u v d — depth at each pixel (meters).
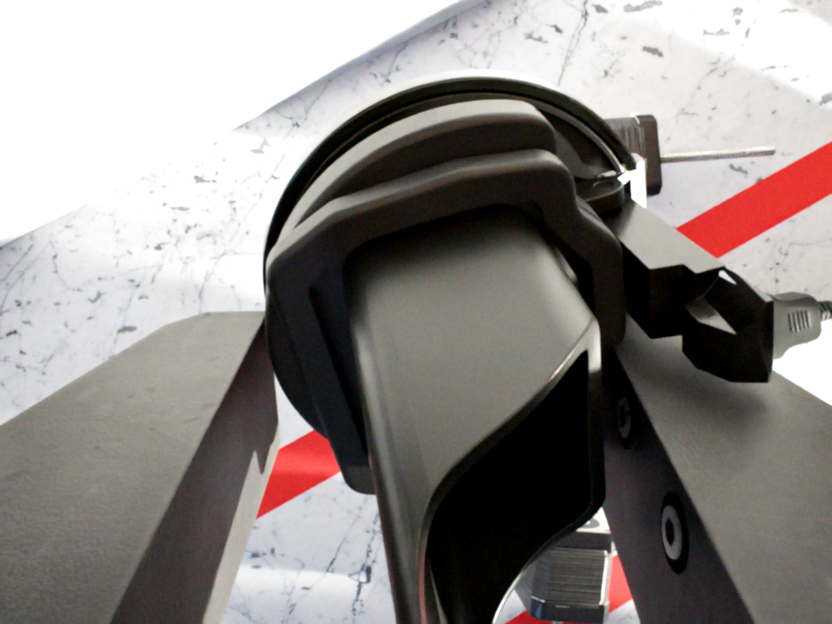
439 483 0.057
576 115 0.106
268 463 0.115
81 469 0.077
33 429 0.084
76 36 0.213
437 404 0.064
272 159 0.389
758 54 0.418
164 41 0.246
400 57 0.395
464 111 0.088
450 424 0.062
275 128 0.389
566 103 0.102
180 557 0.074
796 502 0.071
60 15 0.198
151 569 0.067
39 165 0.295
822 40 0.423
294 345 0.094
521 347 0.068
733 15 0.416
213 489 0.086
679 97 0.414
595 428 0.085
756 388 0.091
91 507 0.071
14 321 0.375
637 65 0.410
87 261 0.379
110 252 0.380
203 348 0.103
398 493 0.058
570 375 0.085
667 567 0.078
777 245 0.422
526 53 0.403
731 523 0.068
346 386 0.103
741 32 0.417
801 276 0.424
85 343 0.380
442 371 0.067
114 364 0.099
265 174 0.388
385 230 0.086
